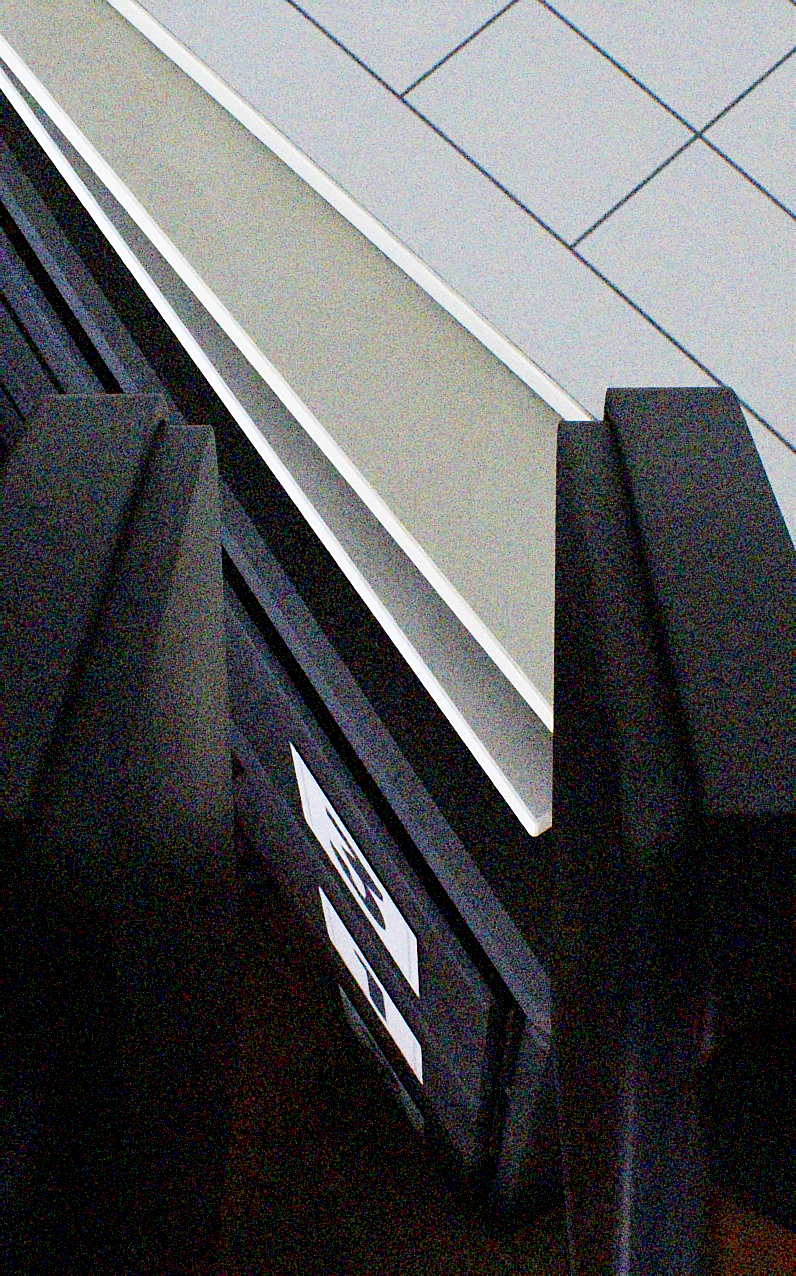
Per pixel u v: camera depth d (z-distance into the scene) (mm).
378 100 267
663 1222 70
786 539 82
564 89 267
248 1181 506
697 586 78
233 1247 501
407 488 258
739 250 260
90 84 275
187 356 295
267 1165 507
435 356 263
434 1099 406
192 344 277
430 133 265
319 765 295
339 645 282
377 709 280
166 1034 79
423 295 266
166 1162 79
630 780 68
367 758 280
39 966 66
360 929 363
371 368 263
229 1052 103
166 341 295
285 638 286
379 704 280
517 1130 345
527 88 267
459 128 266
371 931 348
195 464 93
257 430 273
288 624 284
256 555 287
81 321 300
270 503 288
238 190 270
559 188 263
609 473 91
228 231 269
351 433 260
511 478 258
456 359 263
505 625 253
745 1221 61
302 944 491
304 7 271
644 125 266
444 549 256
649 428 92
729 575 79
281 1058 514
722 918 65
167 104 274
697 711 69
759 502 85
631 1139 69
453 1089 365
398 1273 499
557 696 101
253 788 397
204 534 95
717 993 66
